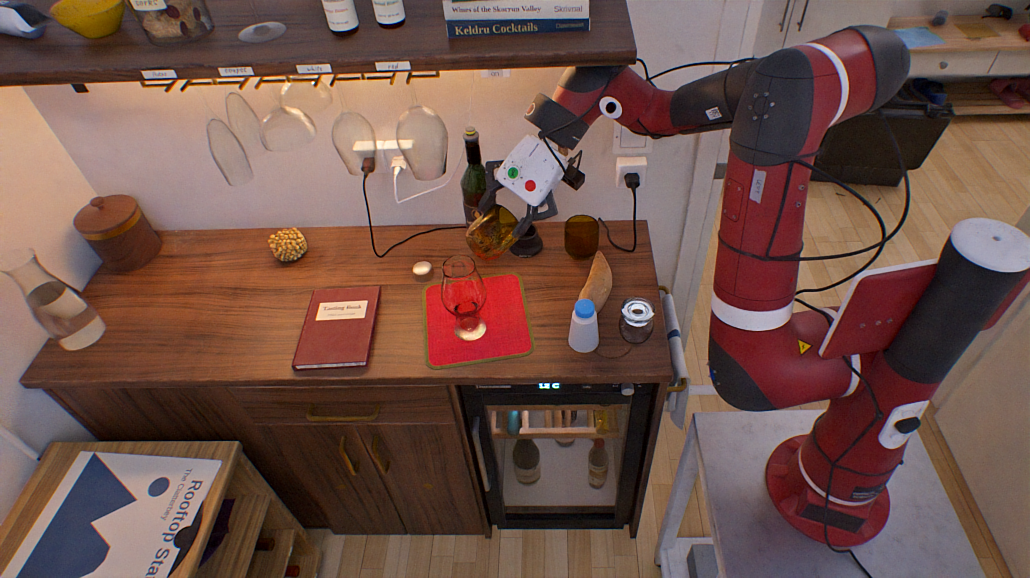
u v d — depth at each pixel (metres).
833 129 2.609
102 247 1.373
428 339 1.257
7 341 1.232
